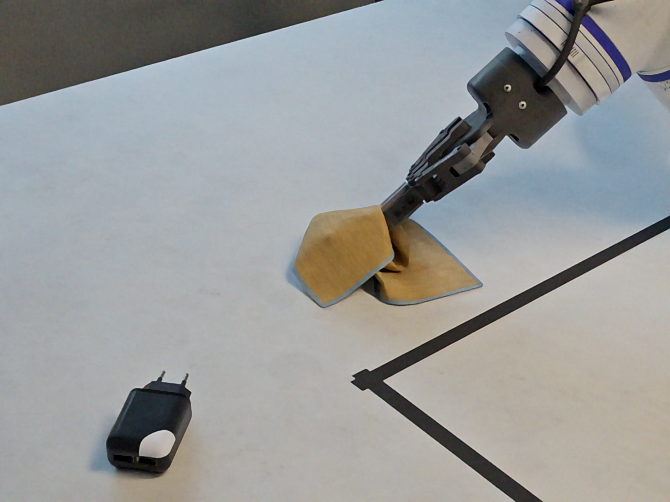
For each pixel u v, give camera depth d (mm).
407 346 868
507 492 733
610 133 1195
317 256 931
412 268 961
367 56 1370
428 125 1206
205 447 767
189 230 1012
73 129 1186
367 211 968
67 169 1109
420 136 1183
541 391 823
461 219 1035
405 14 1497
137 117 1213
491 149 894
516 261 975
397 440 775
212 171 1110
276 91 1277
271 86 1289
